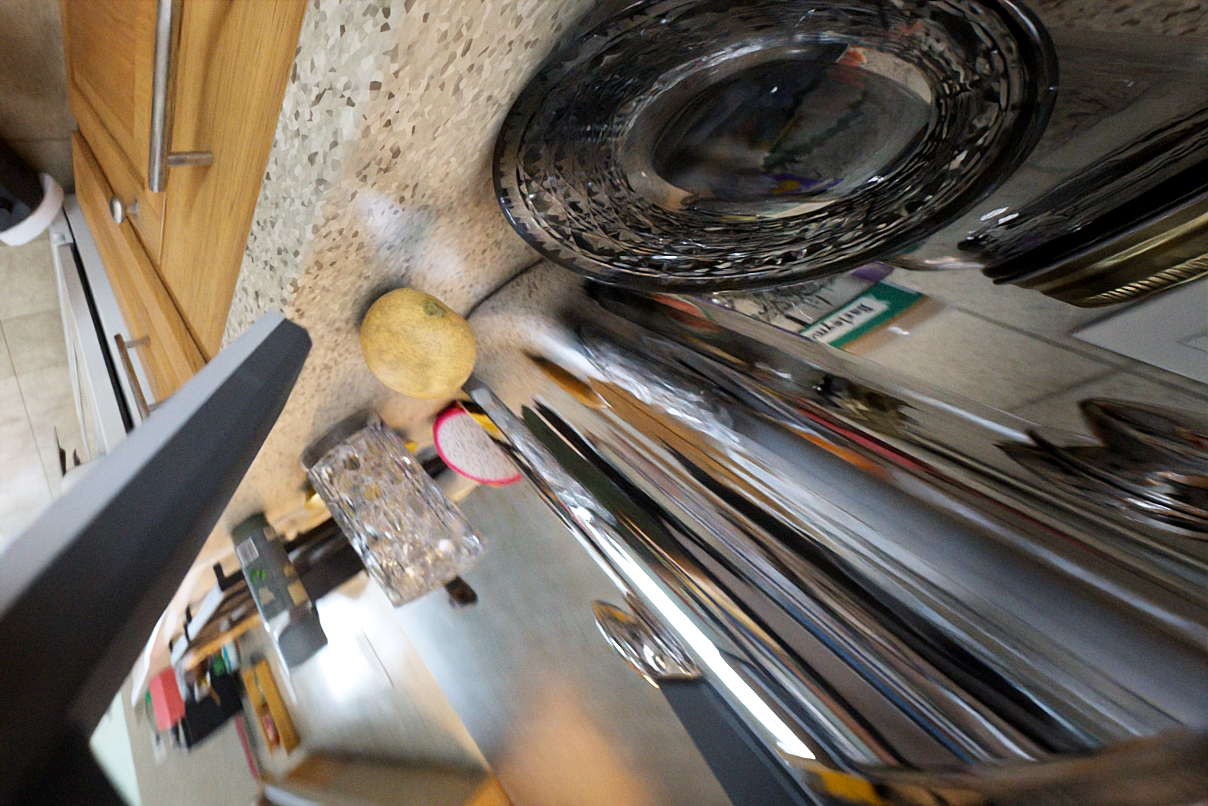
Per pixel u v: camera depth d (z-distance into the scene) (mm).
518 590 672
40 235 1093
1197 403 251
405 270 175
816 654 138
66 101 903
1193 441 114
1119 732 102
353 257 149
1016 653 114
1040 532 120
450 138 127
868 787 129
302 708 1544
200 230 284
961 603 121
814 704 140
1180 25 236
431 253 176
